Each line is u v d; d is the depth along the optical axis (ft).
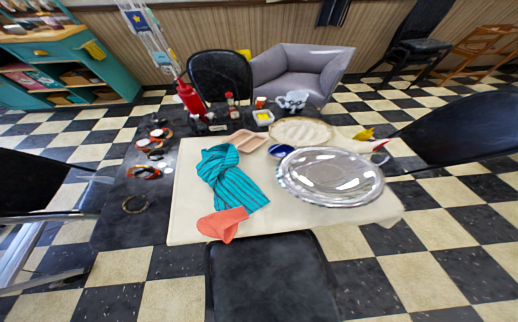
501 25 5.672
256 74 4.284
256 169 1.629
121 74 6.043
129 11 3.887
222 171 1.503
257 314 1.507
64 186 4.061
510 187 3.777
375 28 5.738
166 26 5.115
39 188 2.045
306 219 1.282
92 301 2.592
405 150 4.627
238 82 3.289
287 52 4.832
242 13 4.969
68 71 5.426
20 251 2.349
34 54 4.275
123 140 5.177
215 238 1.210
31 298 2.633
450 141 2.118
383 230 3.209
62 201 3.785
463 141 2.002
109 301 2.588
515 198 3.594
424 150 2.394
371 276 2.728
